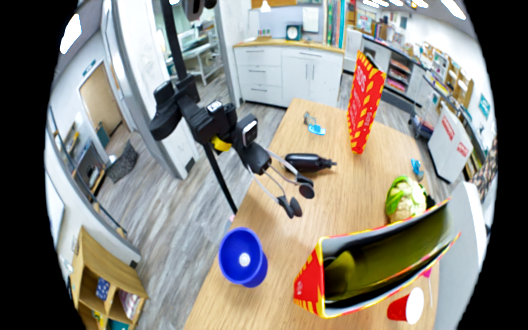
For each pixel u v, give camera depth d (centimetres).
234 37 183.9
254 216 44.7
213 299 29.8
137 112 107.0
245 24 189.8
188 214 128.8
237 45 179.8
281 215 44.2
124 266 68.3
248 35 200.4
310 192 31.1
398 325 15.7
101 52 107.3
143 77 82.3
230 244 30.5
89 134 126.8
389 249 9.2
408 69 201.6
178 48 37.1
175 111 38.4
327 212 42.8
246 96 232.0
